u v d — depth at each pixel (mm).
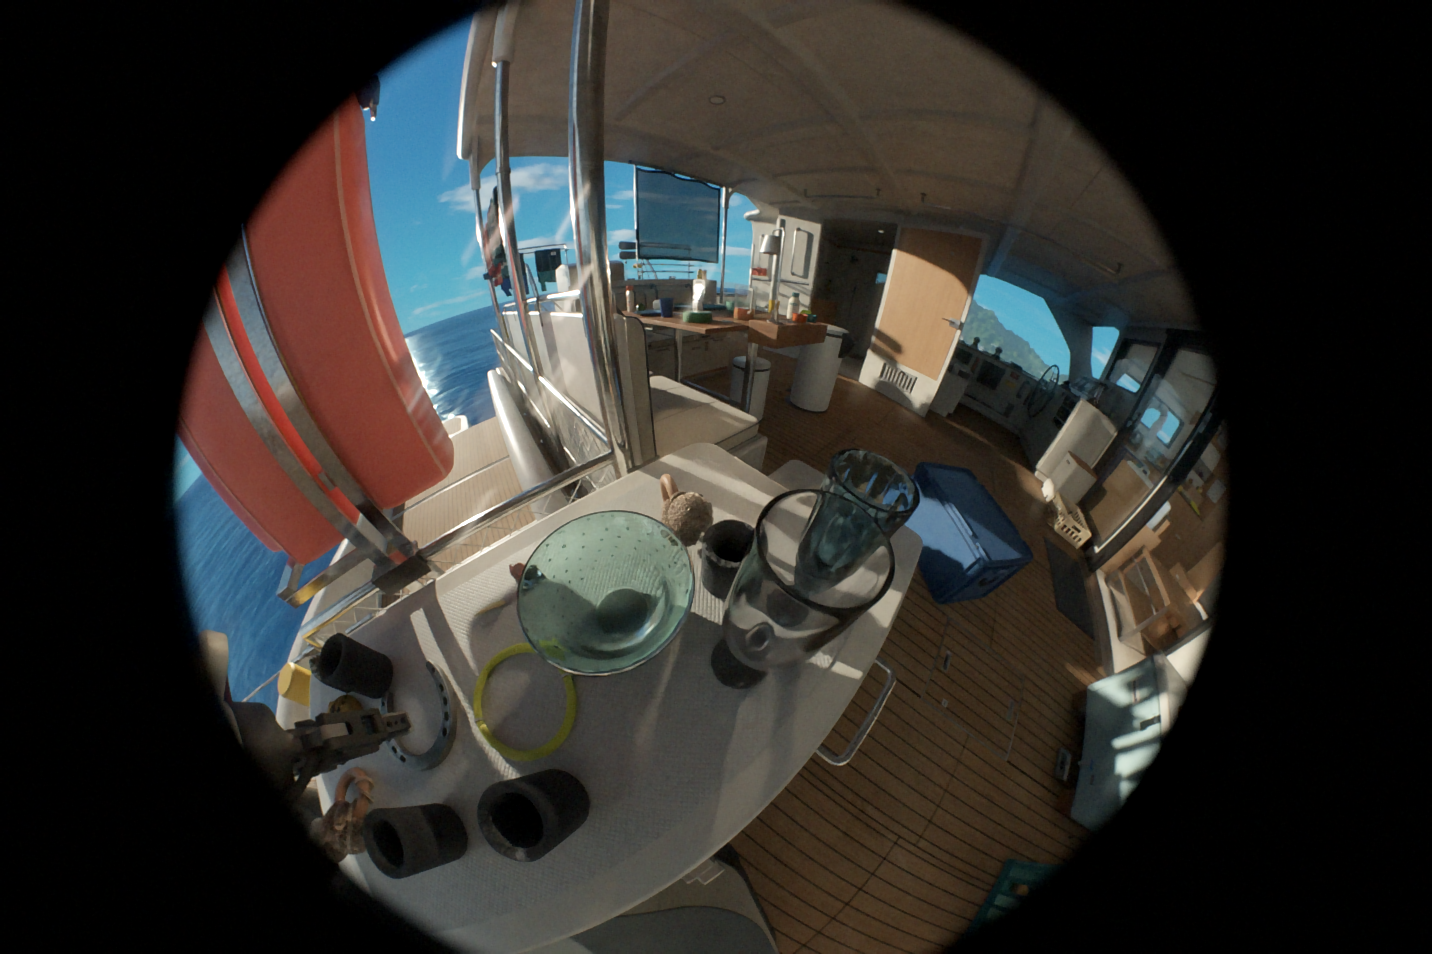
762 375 1587
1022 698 437
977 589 762
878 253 2946
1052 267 783
